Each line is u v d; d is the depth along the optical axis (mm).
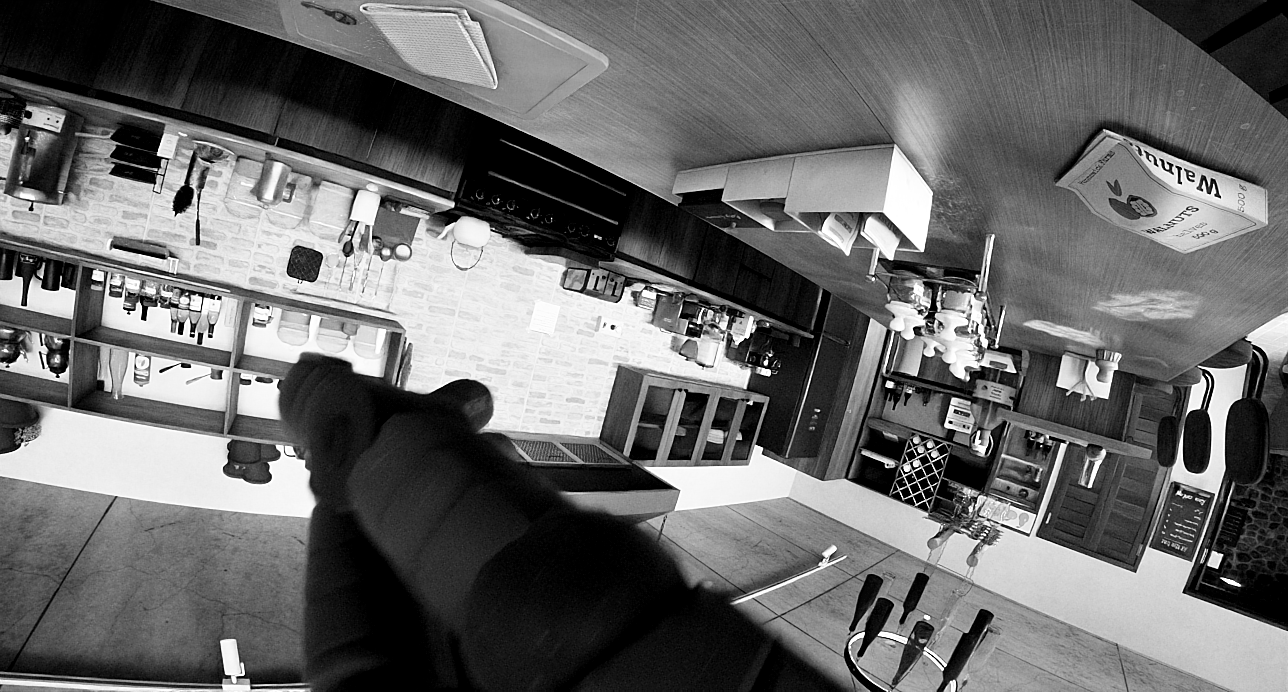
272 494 2075
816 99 424
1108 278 514
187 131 1176
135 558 1234
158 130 1195
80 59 795
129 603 1023
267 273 1902
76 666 669
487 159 1928
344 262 2146
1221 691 1433
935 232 657
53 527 1045
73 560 994
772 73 403
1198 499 2111
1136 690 1672
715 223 814
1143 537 2441
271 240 1883
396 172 1724
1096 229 412
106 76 884
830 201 512
